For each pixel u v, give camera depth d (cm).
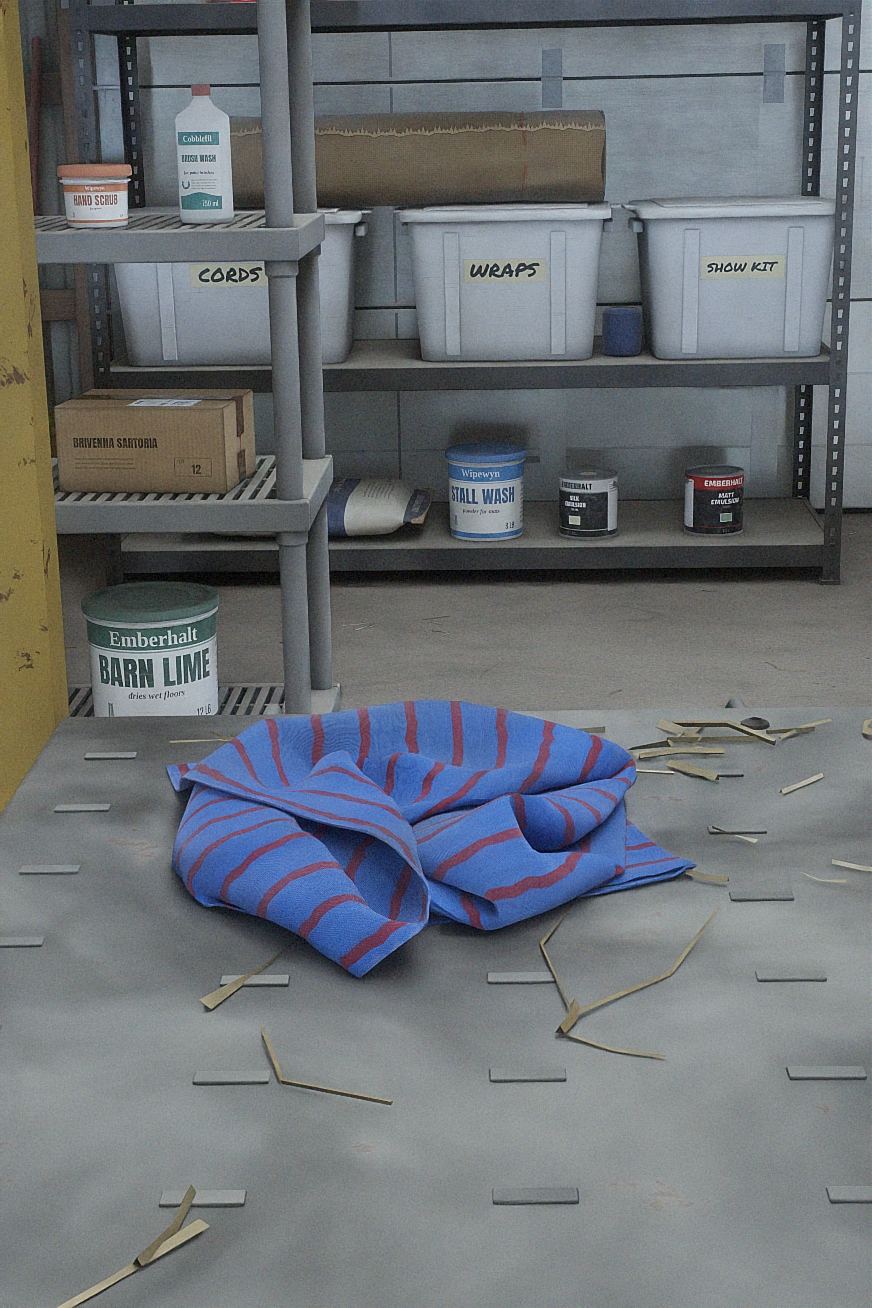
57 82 582.8
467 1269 44.7
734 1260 44.9
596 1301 43.5
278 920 61.1
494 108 560.2
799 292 493.6
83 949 61.8
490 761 72.9
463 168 500.9
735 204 491.3
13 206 80.5
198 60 560.4
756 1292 43.7
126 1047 55.4
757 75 555.2
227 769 69.9
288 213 331.8
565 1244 45.6
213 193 344.0
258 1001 58.0
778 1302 43.3
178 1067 54.2
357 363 506.8
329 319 502.4
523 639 461.0
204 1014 57.3
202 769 70.6
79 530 345.6
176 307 502.4
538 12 472.9
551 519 539.4
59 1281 44.6
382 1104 52.0
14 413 82.7
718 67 554.7
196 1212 47.2
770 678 427.0
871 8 549.0
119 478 352.6
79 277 583.3
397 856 63.4
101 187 339.1
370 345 541.9
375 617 482.9
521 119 503.2
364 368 496.7
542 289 497.8
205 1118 51.5
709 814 72.1
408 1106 51.9
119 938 62.6
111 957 61.2
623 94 557.7
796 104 556.4
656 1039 55.3
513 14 473.2
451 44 556.3
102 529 345.3
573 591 503.9
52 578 86.1
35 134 580.1
